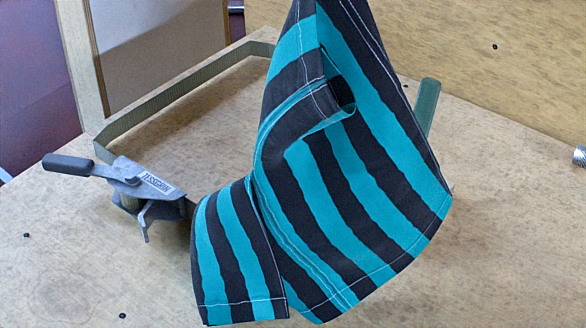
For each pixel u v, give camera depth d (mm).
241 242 586
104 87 1559
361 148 514
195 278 618
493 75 827
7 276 656
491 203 719
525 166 765
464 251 666
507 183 743
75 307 625
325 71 455
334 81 454
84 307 625
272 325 605
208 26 1751
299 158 548
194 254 622
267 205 560
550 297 611
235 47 1000
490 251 664
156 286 645
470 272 644
